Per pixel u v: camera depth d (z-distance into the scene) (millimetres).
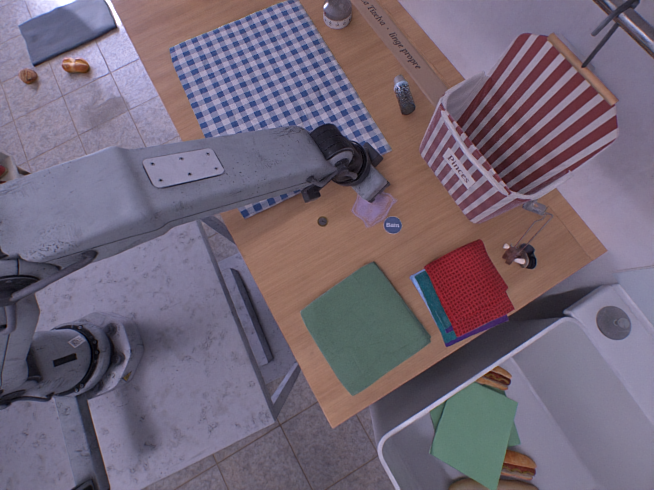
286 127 331
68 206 216
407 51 671
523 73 377
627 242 514
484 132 483
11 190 213
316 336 518
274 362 1165
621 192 482
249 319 1108
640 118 410
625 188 474
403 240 569
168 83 670
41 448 577
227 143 288
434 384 621
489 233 567
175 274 652
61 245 208
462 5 566
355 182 433
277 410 625
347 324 523
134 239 248
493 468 716
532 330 591
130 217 222
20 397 414
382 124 629
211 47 684
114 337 580
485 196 429
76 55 1827
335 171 362
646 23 224
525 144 427
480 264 531
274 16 699
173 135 1670
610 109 312
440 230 571
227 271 1153
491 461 723
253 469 1272
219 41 686
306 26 689
